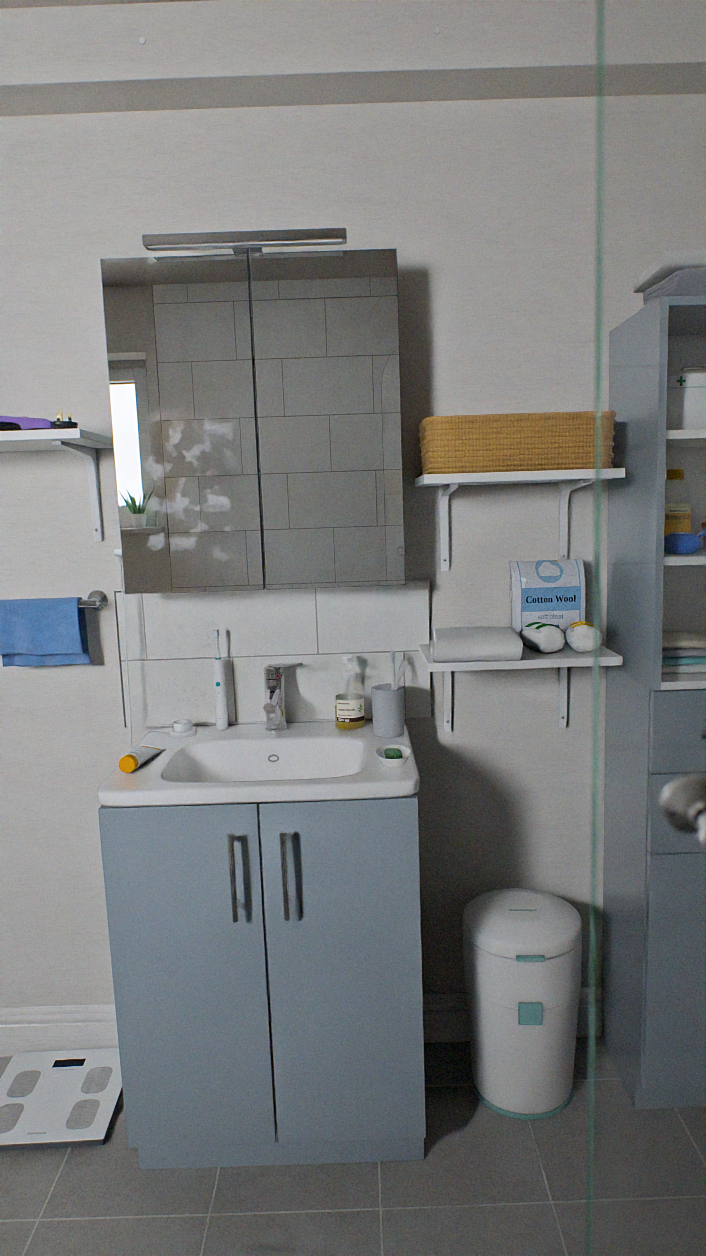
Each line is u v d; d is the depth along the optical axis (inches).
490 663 65.09
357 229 69.17
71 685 74.80
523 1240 57.75
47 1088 73.59
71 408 71.17
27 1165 65.97
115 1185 63.74
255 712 74.98
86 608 73.77
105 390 70.97
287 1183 63.43
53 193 68.55
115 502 72.39
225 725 72.80
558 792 76.67
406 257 69.53
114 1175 64.72
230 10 61.93
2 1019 79.07
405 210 68.97
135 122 67.78
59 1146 67.40
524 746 75.98
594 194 68.89
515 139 68.20
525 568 71.06
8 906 77.94
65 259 69.34
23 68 62.41
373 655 74.28
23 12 61.83
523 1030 67.63
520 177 68.65
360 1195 62.09
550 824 77.13
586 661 65.12
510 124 68.03
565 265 69.72
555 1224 58.95
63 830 76.85
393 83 64.57
